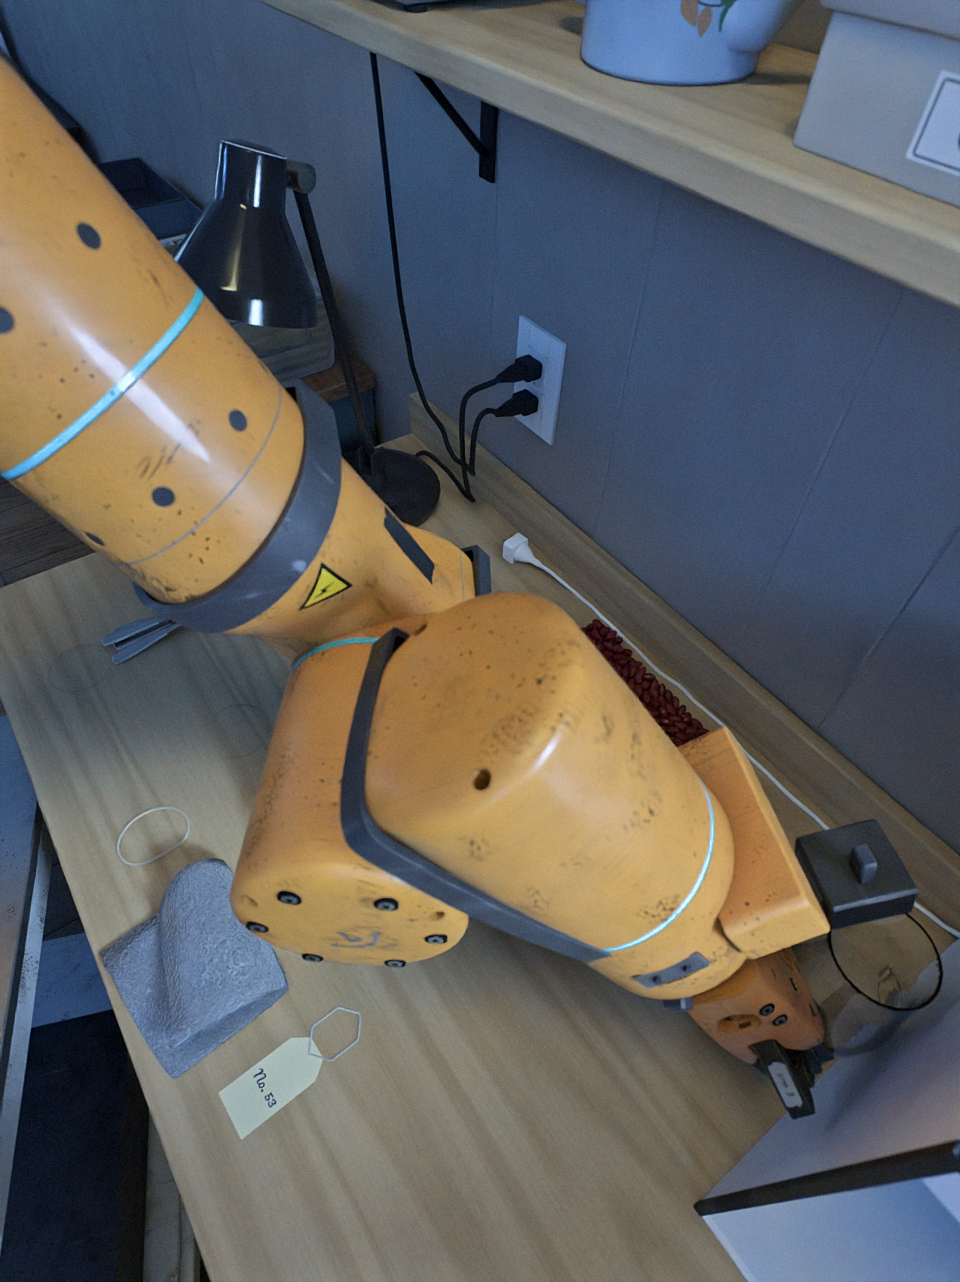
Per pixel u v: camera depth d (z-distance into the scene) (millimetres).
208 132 1216
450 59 418
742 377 561
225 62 1054
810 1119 438
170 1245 933
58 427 243
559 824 232
